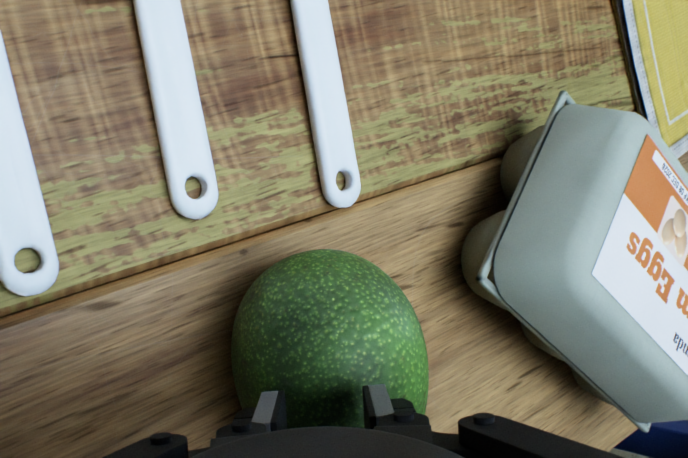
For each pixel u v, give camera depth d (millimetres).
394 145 321
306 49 283
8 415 229
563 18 388
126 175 250
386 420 174
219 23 270
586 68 401
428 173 333
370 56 312
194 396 267
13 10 228
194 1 264
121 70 248
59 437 239
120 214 249
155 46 247
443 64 337
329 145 291
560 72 388
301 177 292
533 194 313
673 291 327
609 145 305
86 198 242
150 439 166
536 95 376
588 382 355
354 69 307
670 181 323
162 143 252
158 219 257
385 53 317
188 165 256
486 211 356
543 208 306
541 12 378
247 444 82
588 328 309
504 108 362
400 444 81
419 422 170
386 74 317
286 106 287
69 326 240
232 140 274
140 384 255
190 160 256
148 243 255
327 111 290
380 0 314
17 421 231
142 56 253
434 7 333
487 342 359
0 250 220
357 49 308
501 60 360
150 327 256
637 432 718
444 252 340
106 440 248
